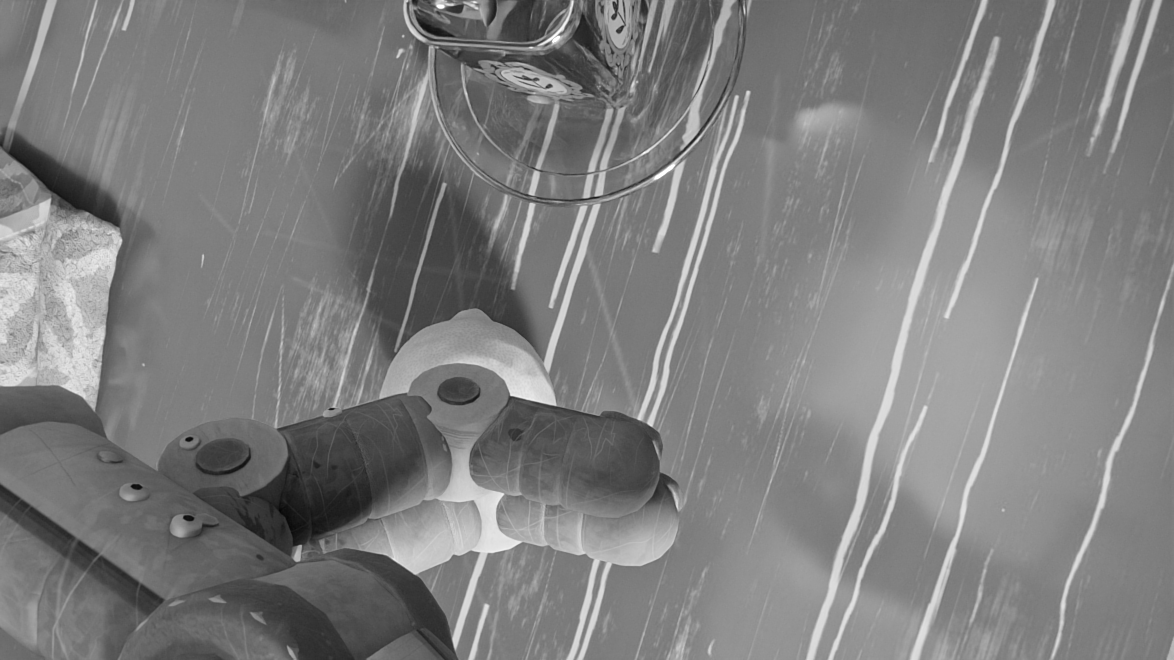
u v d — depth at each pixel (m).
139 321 0.418
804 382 0.321
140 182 0.425
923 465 0.306
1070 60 0.303
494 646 0.349
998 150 0.308
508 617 0.348
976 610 0.297
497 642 0.349
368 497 0.127
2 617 0.084
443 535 0.144
